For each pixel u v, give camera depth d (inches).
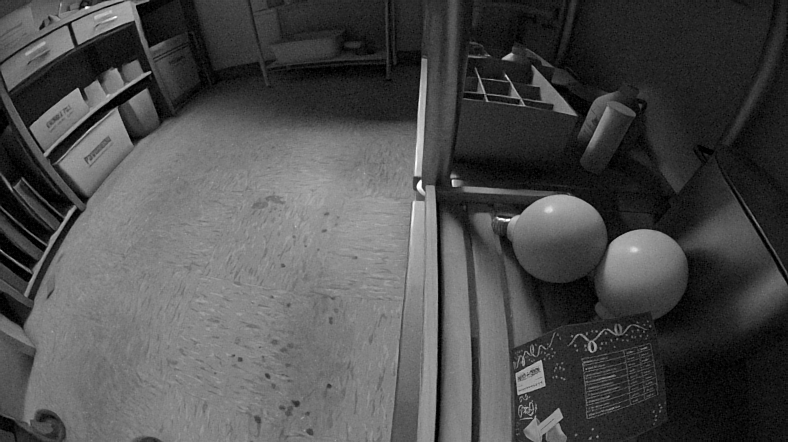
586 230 7.67
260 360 16.43
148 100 39.73
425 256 10.49
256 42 43.01
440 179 13.44
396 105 42.67
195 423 11.73
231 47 54.15
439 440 6.20
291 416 13.64
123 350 14.44
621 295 6.57
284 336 17.96
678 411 5.24
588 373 4.51
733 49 6.63
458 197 13.14
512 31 49.47
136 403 11.24
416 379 8.33
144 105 39.06
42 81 18.15
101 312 16.49
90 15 15.40
